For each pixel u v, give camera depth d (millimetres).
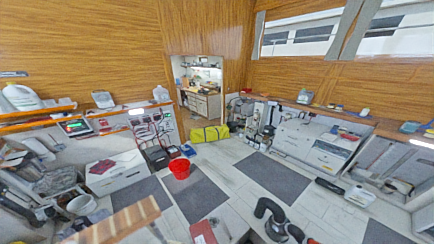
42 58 1222
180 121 2443
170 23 1679
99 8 1289
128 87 1717
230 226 1380
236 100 3083
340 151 1615
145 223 651
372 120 1612
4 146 1275
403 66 1442
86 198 1561
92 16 1286
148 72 1776
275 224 1230
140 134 2076
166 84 1984
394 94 1559
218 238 1288
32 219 1083
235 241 1267
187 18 1766
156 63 1784
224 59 2378
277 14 2107
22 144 1387
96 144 1789
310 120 2342
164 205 1576
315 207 1557
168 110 2175
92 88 1516
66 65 1326
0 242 1038
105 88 1585
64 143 1586
